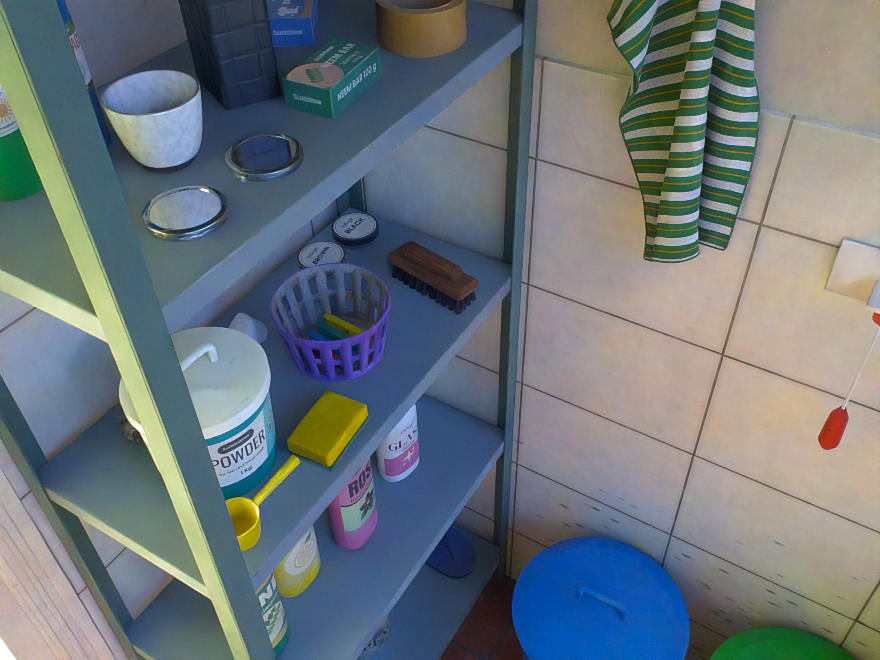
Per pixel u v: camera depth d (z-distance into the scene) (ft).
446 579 5.690
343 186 2.572
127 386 2.190
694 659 5.480
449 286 3.833
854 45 2.824
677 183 3.256
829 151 3.041
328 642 4.075
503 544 5.721
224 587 2.775
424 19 2.942
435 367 3.678
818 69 2.927
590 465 4.851
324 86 2.675
